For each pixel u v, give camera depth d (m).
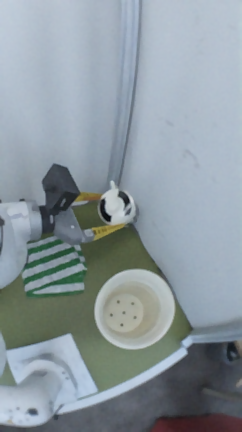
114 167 0.561
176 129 0.313
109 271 0.536
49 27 0.240
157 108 0.337
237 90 0.151
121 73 0.347
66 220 0.356
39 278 0.498
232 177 0.222
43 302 0.480
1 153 0.415
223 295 0.269
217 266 0.289
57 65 0.312
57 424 0.512
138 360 0.350
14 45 0.243
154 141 0.393
